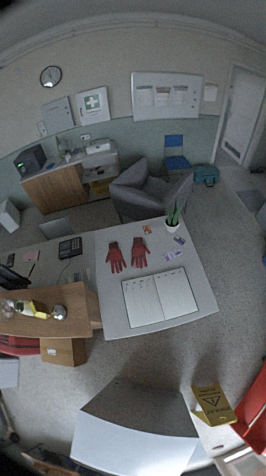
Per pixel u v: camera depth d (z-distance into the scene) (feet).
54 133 5.107
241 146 9.733
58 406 2.273
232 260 6.128
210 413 1.962
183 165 7.380
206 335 4.472
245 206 7.990
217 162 10.529
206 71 4.462
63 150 5.534
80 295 2.137
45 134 4.885
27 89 2.857
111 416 1.384
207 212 7.590
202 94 5.481
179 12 1.668
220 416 1.774
